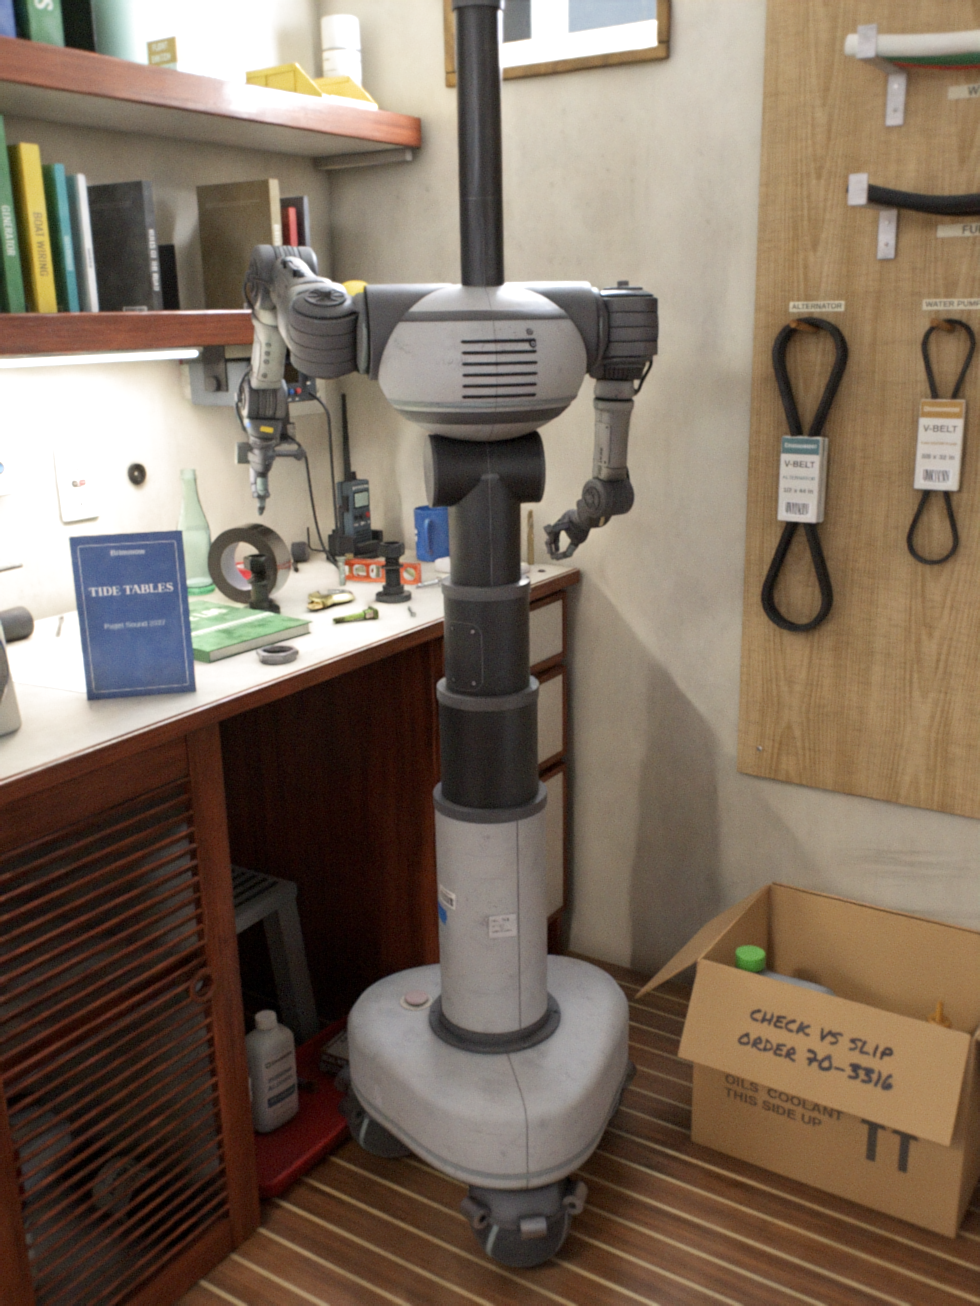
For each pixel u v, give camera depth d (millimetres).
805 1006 1689
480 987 1645
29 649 1722
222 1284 1610
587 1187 1775
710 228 1929
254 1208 1690
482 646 1532
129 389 1979
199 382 1976
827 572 1936
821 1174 1756
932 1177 1661
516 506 1517
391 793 2015
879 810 2009
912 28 1692
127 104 1656
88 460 1922
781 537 1930
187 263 2044
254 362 1767
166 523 2083
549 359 1391
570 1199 1586
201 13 1998
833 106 1772
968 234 1715
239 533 1934
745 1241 1667
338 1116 1939
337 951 2179
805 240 1839
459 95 1377
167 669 1499
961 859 1953
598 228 2031
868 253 1794
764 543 1990
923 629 1883
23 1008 1314
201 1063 1673
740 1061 1711
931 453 1796
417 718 1945
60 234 1601
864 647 1941
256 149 2133
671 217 1959
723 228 1917
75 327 1600
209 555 1960
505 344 1368
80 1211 1421
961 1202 1671
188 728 1436
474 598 1514
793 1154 1774
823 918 1974
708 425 2010
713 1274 1612
